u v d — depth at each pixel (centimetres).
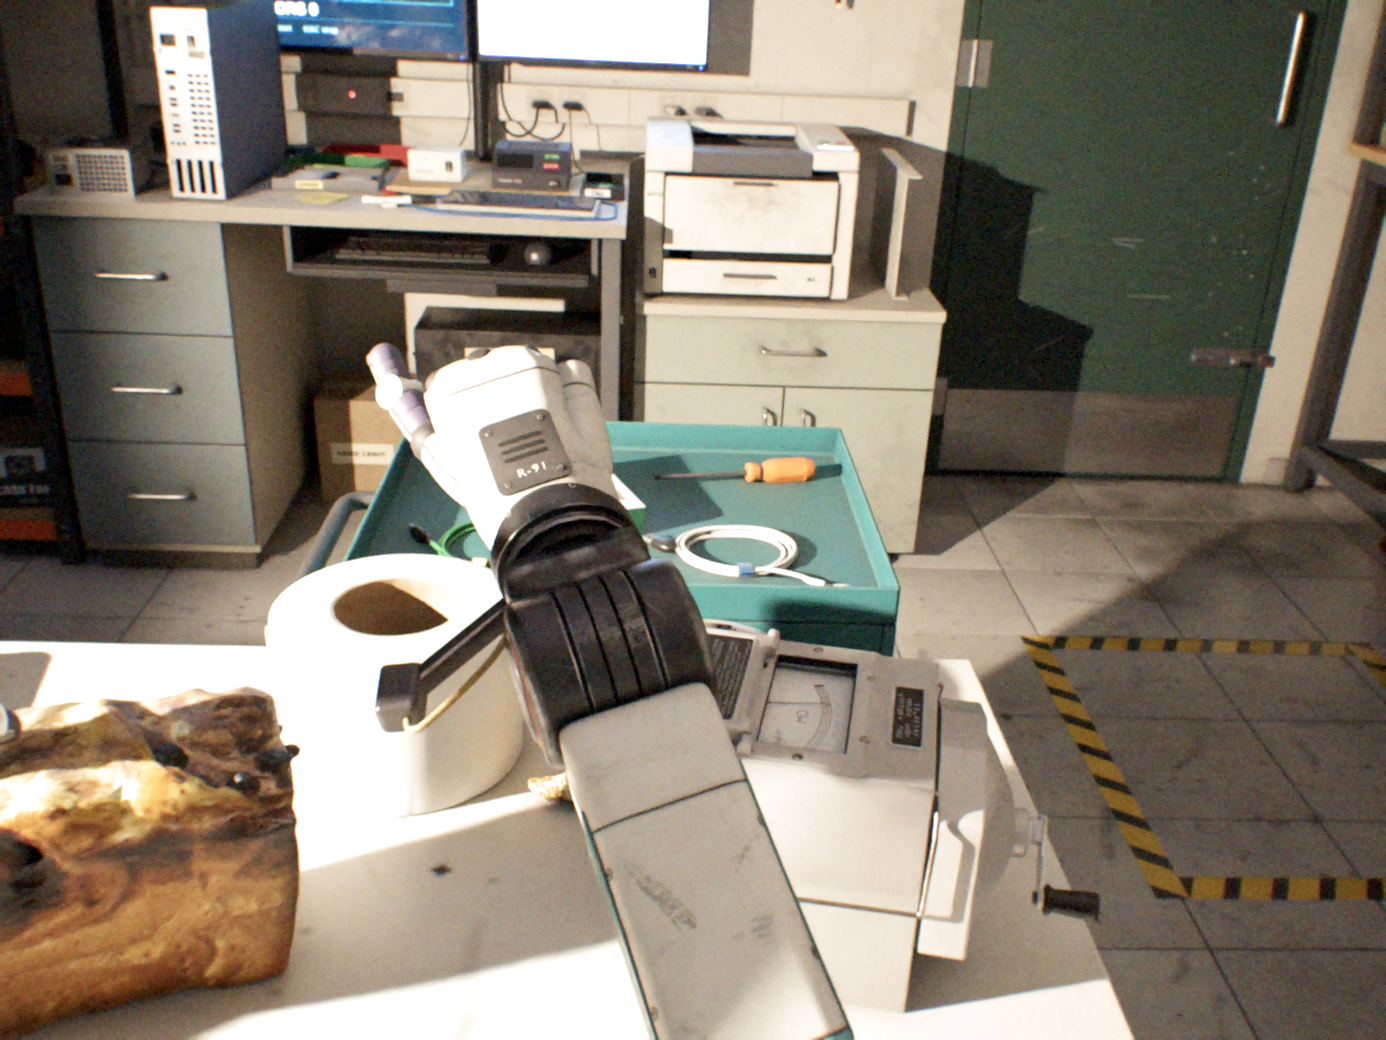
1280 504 339.9
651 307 266.6
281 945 68.3
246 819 63.8
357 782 80.5
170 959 66.2
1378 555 314.1
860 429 280.4
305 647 79.0
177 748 63.2
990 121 311.4
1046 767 228.9
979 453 346.1
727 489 134.5
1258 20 304.0
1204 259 326.8
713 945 43.4
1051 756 232.0
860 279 291.4
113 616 263.2
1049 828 213.5
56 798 60.5
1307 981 184.5
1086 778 226.5
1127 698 250.8
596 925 73.6
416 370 305.1
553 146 275.7
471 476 59.6
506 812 82.4
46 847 60.2
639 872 44.9
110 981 65.5
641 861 45.1
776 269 268.1
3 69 242.6
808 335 271.4
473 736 81.6
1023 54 305.4
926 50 304.5
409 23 281.4
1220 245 325.5
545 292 324.8
